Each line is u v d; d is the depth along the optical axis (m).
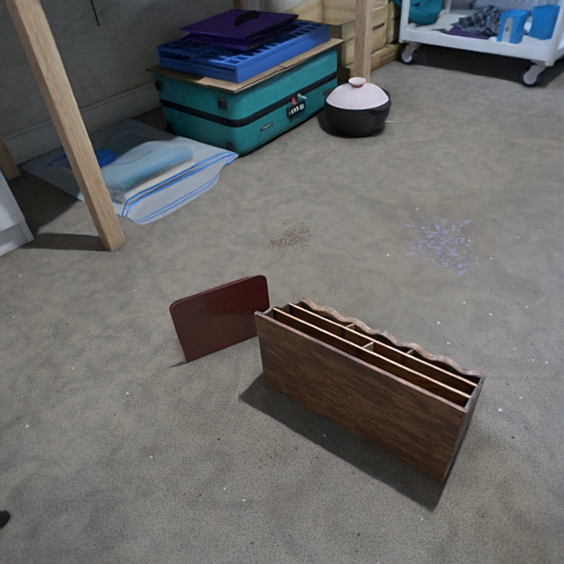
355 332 0.749
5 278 1.128
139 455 0.760
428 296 0.991
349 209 1.256
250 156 1.524
